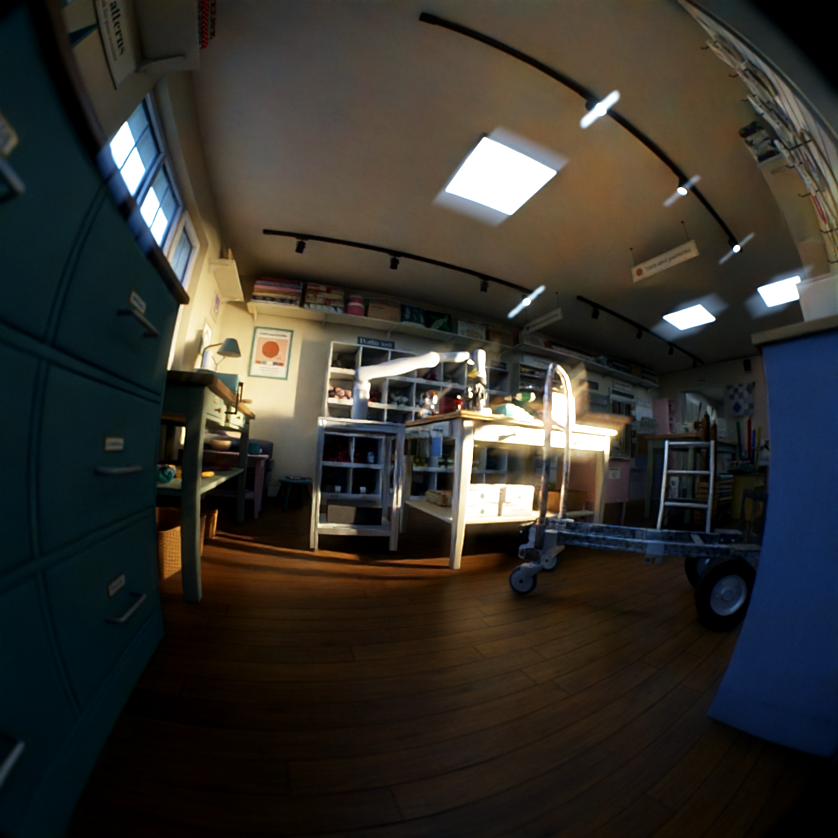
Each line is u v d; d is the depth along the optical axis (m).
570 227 2.253
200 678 0.563
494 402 4.271
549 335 4.699
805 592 0.226
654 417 5.408
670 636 0.702
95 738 0.254
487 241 2.688
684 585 1.065
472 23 0.763
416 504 2.146
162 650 0.622
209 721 0.437
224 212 2.355
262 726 0.462
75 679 0.272
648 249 2.206
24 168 0.137
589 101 0.984
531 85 1.076
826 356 0.234
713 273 2.132
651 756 0.291
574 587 1.257
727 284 2.183
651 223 1.877
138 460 0.615
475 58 0.980
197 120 1.328
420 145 1.685
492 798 0.305
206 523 1.669
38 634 0.225
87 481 0.408
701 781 0.167
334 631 0.902
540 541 1.203
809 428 0.280
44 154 0.155
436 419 1.844
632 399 5.248
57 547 0.311
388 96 1.306
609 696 0.518
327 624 0.942
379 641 0.864
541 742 0.425
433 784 0.351
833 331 0.209
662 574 1.256
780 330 0.327
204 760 0.334
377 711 0.555
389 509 3.334
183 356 2.331
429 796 0.324
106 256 0.372
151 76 0.688
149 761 0.282
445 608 1.112
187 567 0.929
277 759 0.382
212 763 0.333
